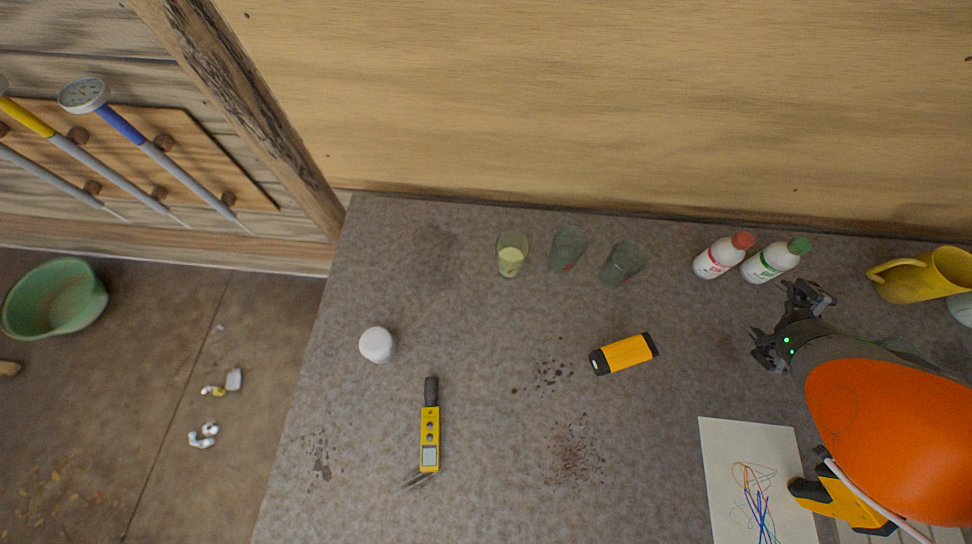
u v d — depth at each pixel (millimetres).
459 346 722
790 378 689
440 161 773
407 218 844
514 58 539
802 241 654
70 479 1337
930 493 294
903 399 324
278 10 511
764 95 550
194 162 878
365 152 772
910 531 325
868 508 483
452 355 716
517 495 619
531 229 827
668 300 755
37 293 1572
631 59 521
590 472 631
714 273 737
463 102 623
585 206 896
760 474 626
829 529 593
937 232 839
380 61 568
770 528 595
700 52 501
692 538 591
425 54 548
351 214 851
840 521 596
